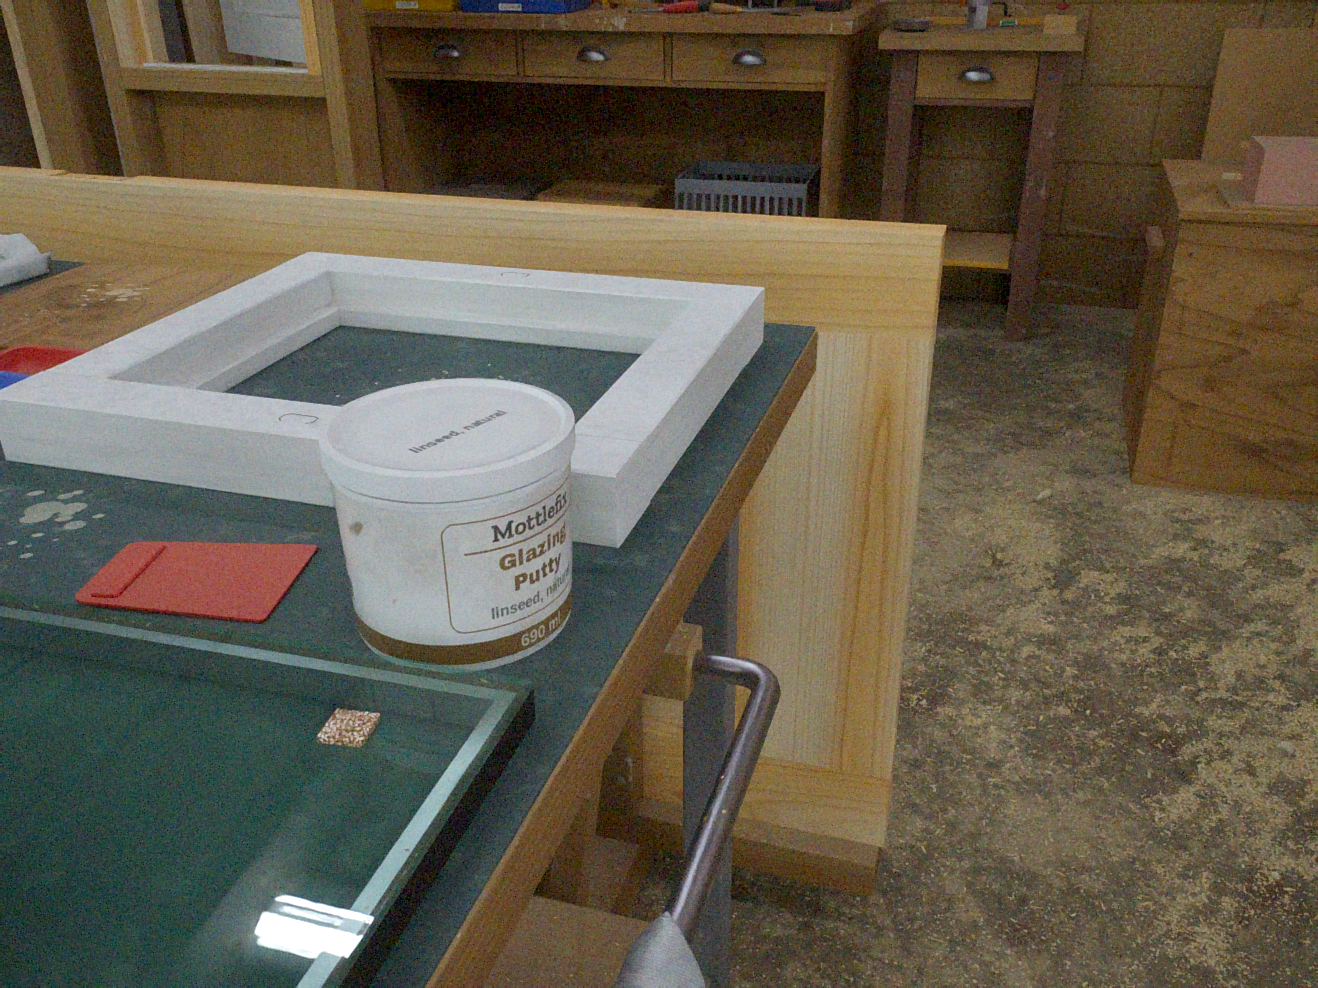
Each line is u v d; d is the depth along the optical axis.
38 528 0.655
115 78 2.625
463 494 0.481
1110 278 3.742
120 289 1.029
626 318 0.902
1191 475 2.583
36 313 0.969
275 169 2.700
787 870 1.473
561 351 0.908
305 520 0.659
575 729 0.488
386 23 3.484
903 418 1.213
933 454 2.786
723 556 0.972
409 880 0.387
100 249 1.434
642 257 1.225
